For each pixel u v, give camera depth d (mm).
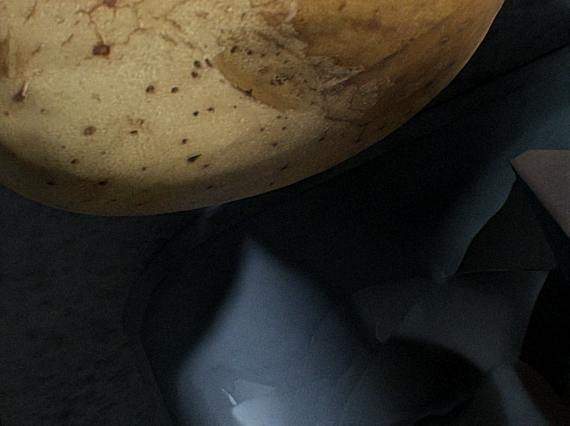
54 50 128
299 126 139
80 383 296
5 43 130
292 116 138
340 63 131
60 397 297
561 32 264
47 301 260
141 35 126
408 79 138
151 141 135
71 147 136
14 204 228
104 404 311
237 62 129
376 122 146
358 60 131
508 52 261
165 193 144
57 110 132
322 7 125
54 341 274
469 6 131
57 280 255
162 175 140
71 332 275
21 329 264
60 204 146
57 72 130
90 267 257
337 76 133
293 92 134
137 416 325
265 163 144
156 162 138
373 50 130
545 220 66
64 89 131
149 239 258
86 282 261
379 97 139
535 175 67
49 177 140
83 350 284
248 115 136
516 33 257
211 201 151
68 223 240
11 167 140
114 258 258
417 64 136
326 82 134
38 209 232
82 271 256
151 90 131
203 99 132
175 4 124
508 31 255
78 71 129
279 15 125
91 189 141
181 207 150
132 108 132
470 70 261
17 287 250
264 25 126
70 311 267
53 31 127
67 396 298
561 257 70
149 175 140
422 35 131
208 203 152
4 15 129
